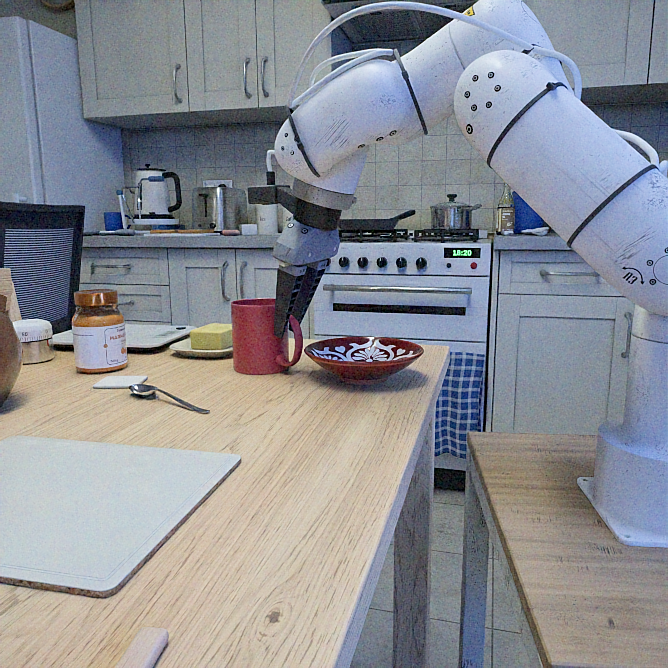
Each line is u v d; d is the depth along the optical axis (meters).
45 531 0.389
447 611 1.453
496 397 1.977
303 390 0.732
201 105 2.330
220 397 0.705
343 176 0.696
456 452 1.954
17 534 0.386
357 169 0.706
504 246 1.843
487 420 1.999
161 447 0.548
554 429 1.954
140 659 0.272
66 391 0.734
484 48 0.557
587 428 1.925
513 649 1.323
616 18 1.915
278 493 0.454
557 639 0.393
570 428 1.940
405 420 0.619
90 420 0.625
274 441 0.562
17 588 0.337
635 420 0.536
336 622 0.307
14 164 2.258
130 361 0.891
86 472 0.481
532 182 0.457
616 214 0.422
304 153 0.635
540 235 1.915
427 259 1.928
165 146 2.739
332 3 1.995
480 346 1.929
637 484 0.516
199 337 0.933
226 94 2.295
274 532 0.397
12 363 0.650
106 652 0.287
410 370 0.827
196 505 0.428
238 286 2.149
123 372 0.826
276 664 0.278
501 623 1.409
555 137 0.439
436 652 1.315
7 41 2.168
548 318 1.894
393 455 0.527
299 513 0.423
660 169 0.442
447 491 2.100
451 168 2.425
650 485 0.508
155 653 0.278
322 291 2.036
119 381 0.759
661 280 0.417
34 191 2.261
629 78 1.930
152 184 2.402
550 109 0.442
